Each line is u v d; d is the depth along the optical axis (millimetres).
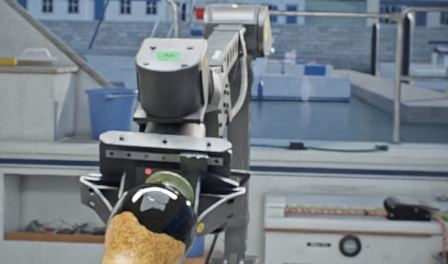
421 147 3861
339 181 3579
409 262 3011
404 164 3554
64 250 3688
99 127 3854
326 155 3563
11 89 3740
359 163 3567
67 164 3656
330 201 3396
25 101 3740
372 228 3005
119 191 831
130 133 847
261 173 3600
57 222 3948
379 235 3011
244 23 1318
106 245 745
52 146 3643
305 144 3886
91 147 3631
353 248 3011
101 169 855
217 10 1349
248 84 1436
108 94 3798
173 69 857
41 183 3938
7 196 3748
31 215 3954
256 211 3615
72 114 4093
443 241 2970
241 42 1275
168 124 888
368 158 3551
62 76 3873
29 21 4160
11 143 3684
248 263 1453
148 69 861
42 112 3738
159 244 734
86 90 3863
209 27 1327
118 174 856
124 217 748
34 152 3651
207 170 845
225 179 836
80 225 3941
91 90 3833
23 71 3720
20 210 3956
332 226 3015
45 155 3661
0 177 3683
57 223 3948
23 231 3921
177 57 877
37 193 3943
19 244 3700
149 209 748
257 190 3607
